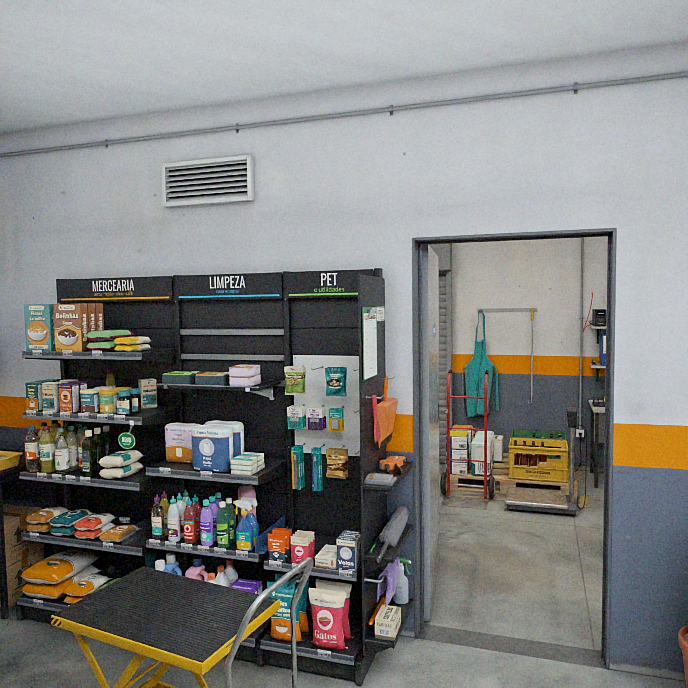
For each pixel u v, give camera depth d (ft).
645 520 9.032
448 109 9.499
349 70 9.263
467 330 21.157
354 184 10.064
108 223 11.651
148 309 11.356
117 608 7.346
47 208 12.082
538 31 8.020
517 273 20.494
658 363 8.824
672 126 8.550
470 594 11.811
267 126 10.476
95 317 10.927
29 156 12.129
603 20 7.732
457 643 10.113
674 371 8.766
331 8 7.314
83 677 9.340
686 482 8.821
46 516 10.987
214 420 11.082
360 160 10.002
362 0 7.132
